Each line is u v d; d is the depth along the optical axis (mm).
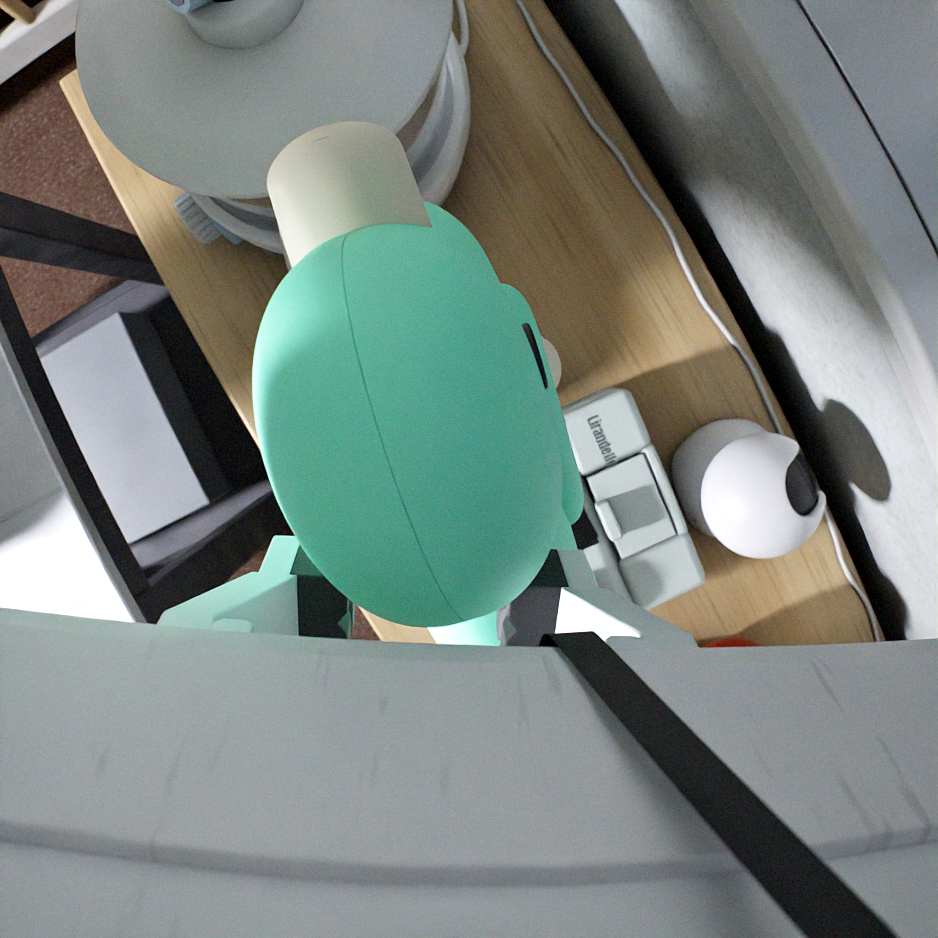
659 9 391
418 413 92
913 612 529
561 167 510
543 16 495
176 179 288
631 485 479
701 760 69
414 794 71
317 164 113
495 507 98
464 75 406
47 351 1006
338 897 60
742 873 66
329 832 65
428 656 93
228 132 277
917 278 288
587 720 83
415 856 63
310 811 67
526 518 102
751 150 398
